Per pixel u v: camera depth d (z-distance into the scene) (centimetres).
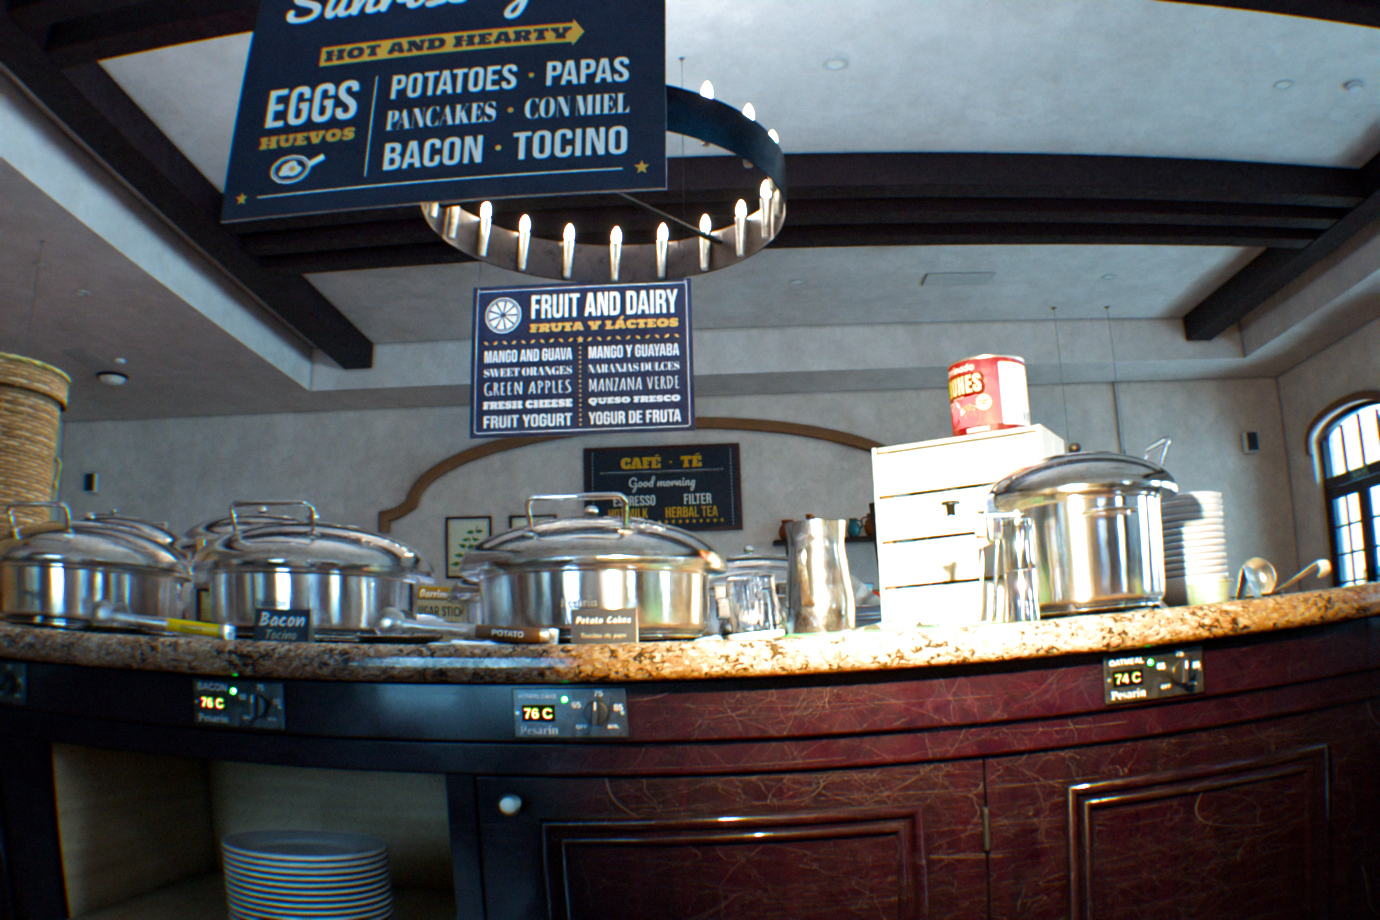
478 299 533.1
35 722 130.8
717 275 908.4
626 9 231.2
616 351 530.3
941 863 135.7
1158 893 135.5
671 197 692.5
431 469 1083.3
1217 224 765.6
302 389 1011.0
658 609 155.5
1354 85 588.5
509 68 226.6
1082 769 139.4
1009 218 750.4
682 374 529.2
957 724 138.0
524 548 151.4
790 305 995.1
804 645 135.2
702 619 164.1
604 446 1106.7
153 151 564.3
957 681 139.1
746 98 617.9
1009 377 206.3
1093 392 1144.6
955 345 1059.5
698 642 135.5
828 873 134.8
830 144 681.8
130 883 148.4
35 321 744.5
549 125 223.7
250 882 134.6
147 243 674.9
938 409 1132.0
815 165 690.9
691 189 683.3
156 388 970.6
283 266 751.2
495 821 134.1
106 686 132.0
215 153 613.2
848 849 135.7
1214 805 138.7
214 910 149.2
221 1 436.0
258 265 741.2
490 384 523.5
